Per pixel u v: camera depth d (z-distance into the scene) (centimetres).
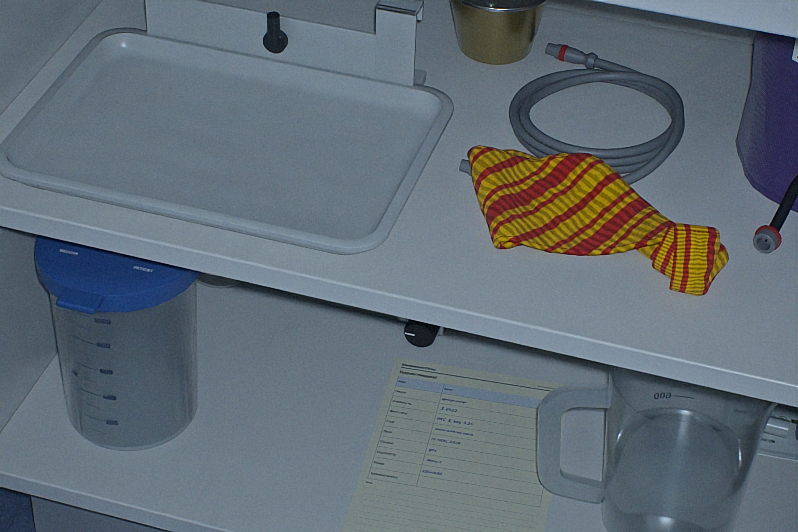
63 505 147.3
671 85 136.4
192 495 137.8
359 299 117.2
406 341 152.5
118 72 134.9
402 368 149.6
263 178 125.0
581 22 143.2
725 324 114.8
